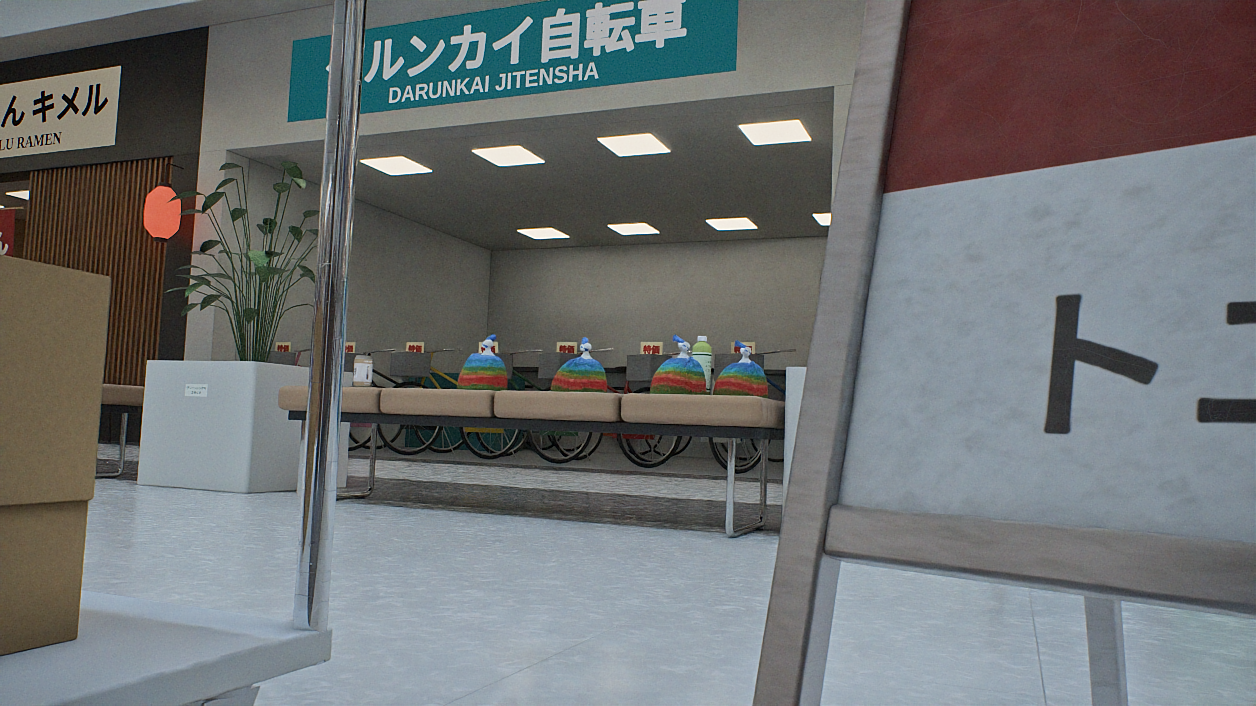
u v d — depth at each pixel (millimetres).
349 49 689
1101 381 335
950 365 375
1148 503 312
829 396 398
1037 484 337
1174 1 363
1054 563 318
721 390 2965
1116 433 325
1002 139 393
